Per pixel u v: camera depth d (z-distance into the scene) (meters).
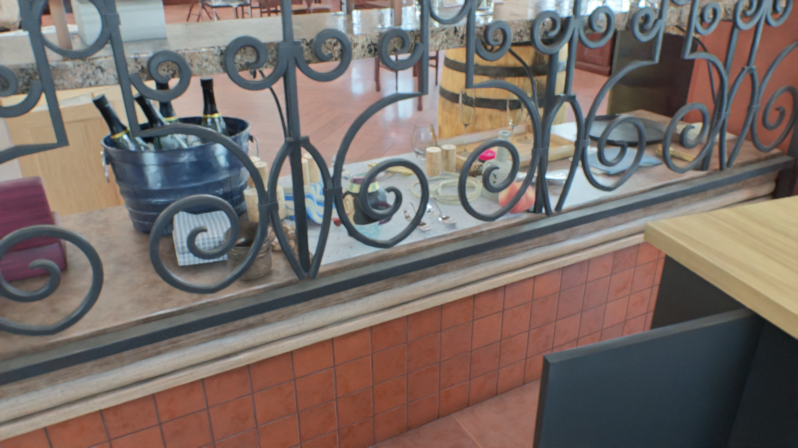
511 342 1.842
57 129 1.001
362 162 2.027
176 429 1.400
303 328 1.436
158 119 1.487
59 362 1.142
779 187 2.137
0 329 1.080
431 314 1.640
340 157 1.265
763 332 0.790
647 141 2.143
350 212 1.465
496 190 1.502
